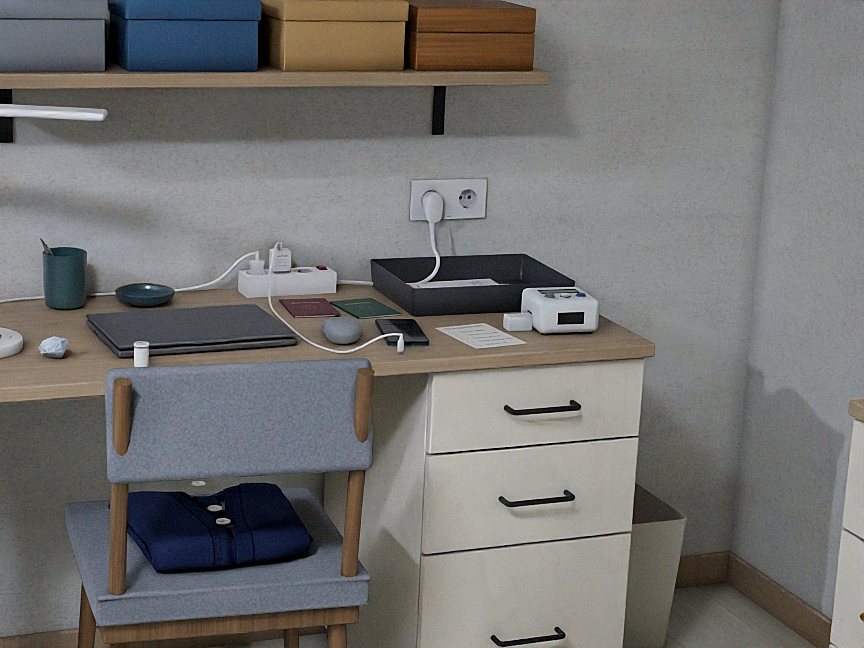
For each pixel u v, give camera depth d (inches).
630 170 150.01
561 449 128.86
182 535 112.34
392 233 143.34
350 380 108.42
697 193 152.99
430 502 125.92
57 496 138.31
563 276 138.73
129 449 104.82
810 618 151.59
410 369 122.14
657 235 152.54
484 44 133.80
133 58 124.51
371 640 137.56
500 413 126.25
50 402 136.24
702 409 158.67
